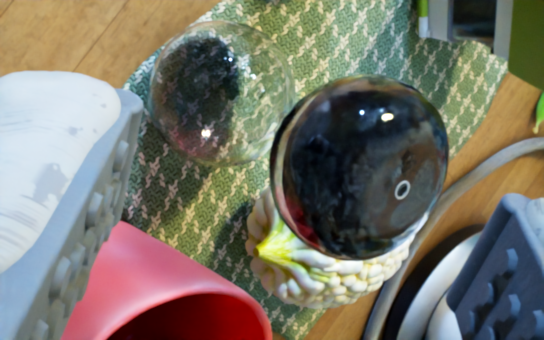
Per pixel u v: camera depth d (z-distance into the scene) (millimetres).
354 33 420
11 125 56
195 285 287
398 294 560
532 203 69
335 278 369
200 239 407
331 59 415
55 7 306
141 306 272
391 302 538
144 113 351
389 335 559
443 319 557
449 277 561
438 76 484
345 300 391
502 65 524
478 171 548
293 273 378
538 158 613
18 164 51
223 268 427
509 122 563
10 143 53
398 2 432
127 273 295
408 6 439
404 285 555
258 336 329
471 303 72
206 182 394
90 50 324
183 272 297
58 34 312
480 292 69
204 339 359
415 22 449
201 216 401
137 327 385
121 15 326
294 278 380
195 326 364
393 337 555
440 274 551
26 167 51
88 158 55
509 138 572
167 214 385
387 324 560
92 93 61
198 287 286
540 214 66
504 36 396
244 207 419
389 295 535
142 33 336
